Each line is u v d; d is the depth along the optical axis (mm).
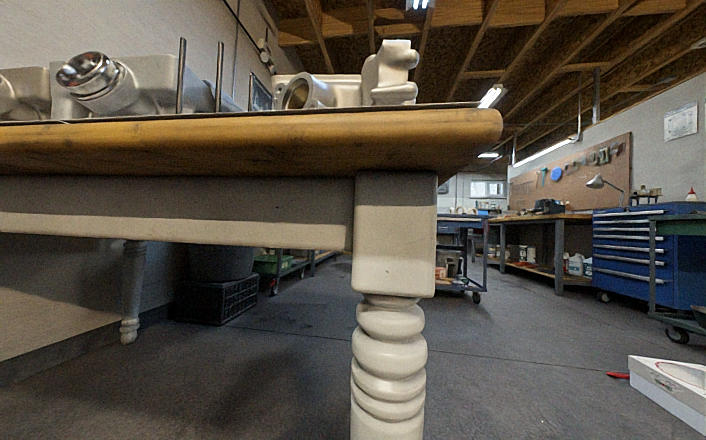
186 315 1370
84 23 986
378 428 219
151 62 240
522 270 3810
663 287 1635
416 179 220
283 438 652
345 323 1444
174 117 195
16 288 828
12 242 816
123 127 196
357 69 3521
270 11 2491
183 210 295
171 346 1103
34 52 850
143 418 699
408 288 217
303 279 2566
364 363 228
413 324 226
